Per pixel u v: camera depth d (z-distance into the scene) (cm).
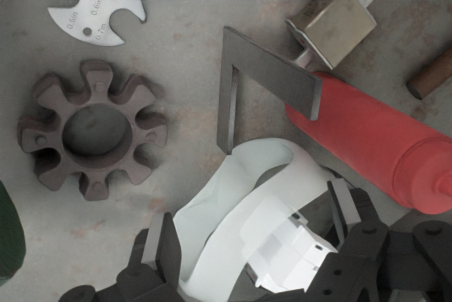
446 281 17.2
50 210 48.1
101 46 44.5
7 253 29.9
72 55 44.0
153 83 47.0
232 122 47.9
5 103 43.7
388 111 42.3
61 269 50.4
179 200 51.9
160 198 51.2
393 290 20.1
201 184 52.1
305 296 16.8
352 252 19.0
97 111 46.3
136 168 45.8
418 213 61.2
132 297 19.4
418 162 37.2
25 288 50.0
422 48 54.8
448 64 53.7
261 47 41.2
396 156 38.3
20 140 42.1
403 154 38.1
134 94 43.5
